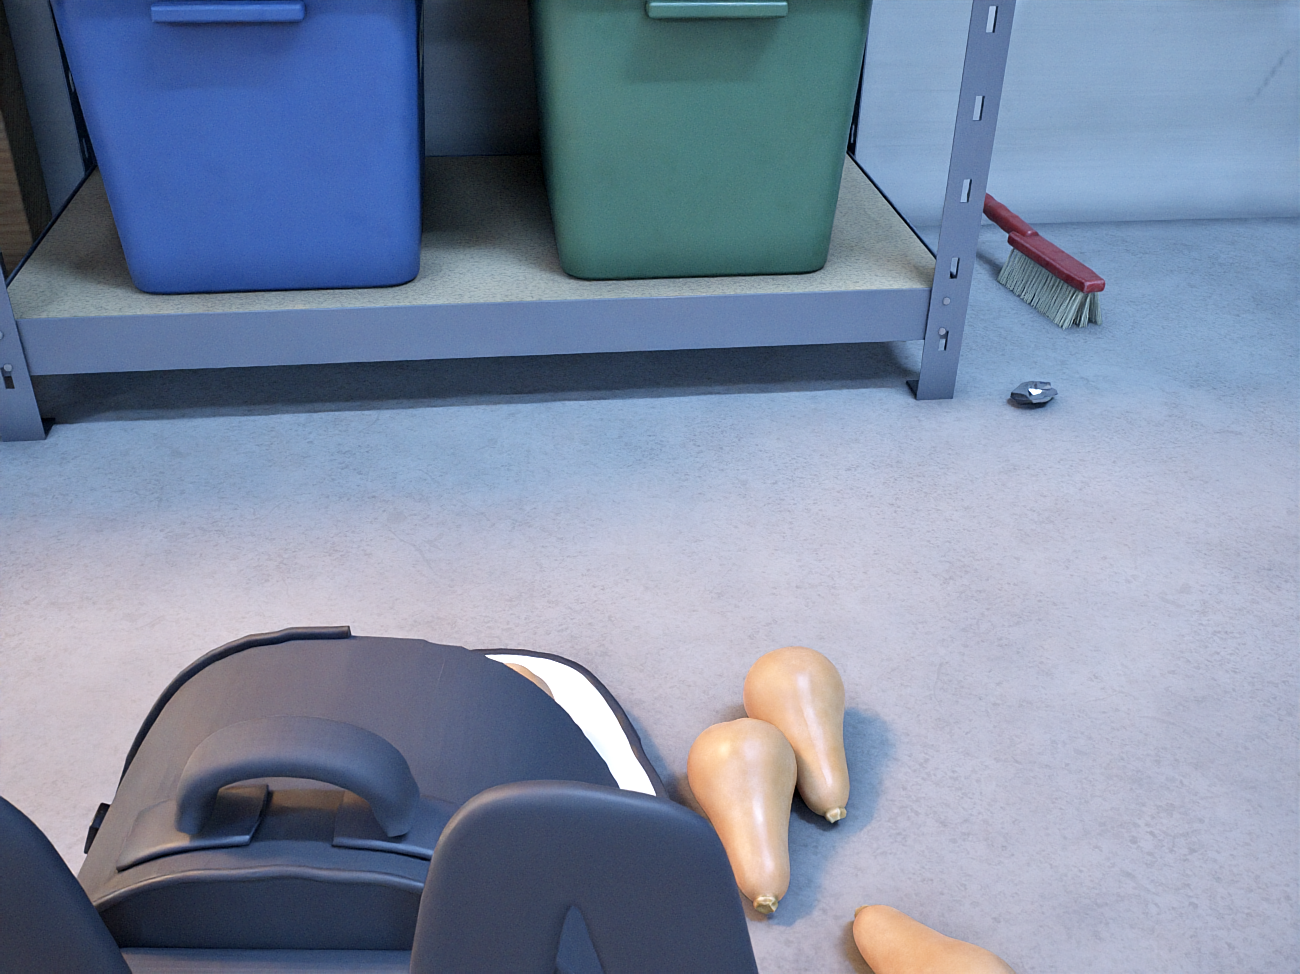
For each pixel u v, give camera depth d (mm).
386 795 338
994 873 781
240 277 1186
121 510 1099
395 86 1108
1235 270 1621
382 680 404
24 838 294
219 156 1119
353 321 1180
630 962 316
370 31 1076
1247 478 1186
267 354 1185
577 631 972
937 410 1285
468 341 1206
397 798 341
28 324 1140
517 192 1451
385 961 346
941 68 1619
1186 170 1739
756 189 1204
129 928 347
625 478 1162
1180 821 821
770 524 1103
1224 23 1637
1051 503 1142
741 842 754
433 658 417
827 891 767
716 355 1380
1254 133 1723
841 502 1135
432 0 1496
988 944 736
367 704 394
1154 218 1770
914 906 759
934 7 1578
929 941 677
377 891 341
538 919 307
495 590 1014
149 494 1121
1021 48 1620
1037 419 1274
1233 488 1171
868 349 1401
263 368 1331
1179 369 1377
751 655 953
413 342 1199
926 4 1575
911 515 1120
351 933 348
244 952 347
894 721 895
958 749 873
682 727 885
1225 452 1226
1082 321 1457
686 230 1219
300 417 1244
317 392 1288
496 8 1510
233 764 332
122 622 969
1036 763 863
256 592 1005
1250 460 1215
